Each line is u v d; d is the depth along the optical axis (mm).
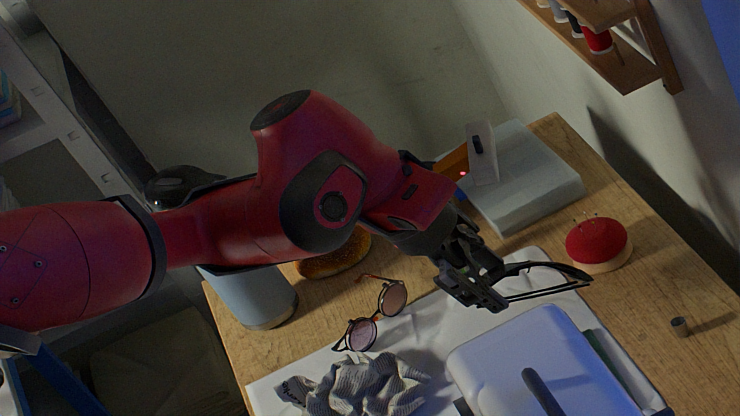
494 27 2358
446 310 1666
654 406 1438
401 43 2687
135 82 2503
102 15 2415
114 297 1112
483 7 2341
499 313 1633
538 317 1181
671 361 1487
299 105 1307
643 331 1538
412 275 1745
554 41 1928
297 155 1296
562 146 1888
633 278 1617
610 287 1616
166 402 2506
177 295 2315
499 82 2711
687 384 1452
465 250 1464
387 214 1365
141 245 1130
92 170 2132
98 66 2459
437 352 1607
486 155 1376
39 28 2373
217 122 2612
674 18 1303
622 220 1714
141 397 2539
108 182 2153
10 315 1042
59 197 2557
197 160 2635
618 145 1942
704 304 1546
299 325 1727
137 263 1122
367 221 1374
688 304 1553
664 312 1554
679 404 1431
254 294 1689
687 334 1508
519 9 2035
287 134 1298
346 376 1560
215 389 2498
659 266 1622
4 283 1030
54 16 2381
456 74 2775
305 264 1786
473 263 1467
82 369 2767
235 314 1719
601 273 1637
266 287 1696
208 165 2650
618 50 1410
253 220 1287
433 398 1544
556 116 1954
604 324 1566
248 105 2620
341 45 2636
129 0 2421
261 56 2579
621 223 1710
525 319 1184
